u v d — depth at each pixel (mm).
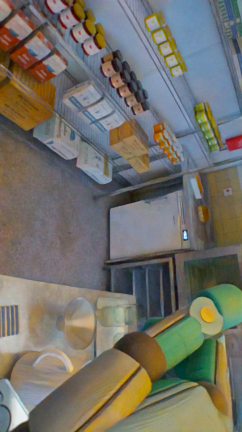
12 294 637
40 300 709
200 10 1385
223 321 117
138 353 94
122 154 2187
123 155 2202
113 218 2773
